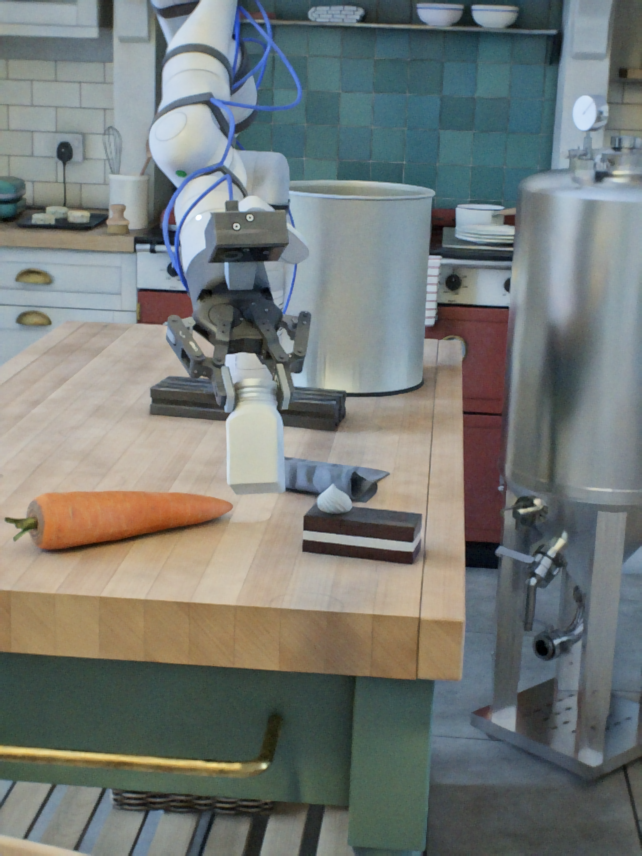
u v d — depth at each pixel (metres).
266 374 2.088
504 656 3.131
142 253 4.026
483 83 4.442
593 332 2.786
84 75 4.538
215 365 1.308
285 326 1.370
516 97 4.444
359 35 4.438
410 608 1.428
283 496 1.767
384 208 2.219
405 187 2.414
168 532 1.623
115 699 1.526
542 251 2.821
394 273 2.254
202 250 1.377
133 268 4.069
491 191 4.518
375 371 2.281
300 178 4.559
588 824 2.852
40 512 1.524
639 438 2.828
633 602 4.020
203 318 1.343
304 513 1.706
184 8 1.692
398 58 4.446
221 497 1.754
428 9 4.260
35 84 4.558
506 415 2.990
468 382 4.017
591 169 2.785
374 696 1.470
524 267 2.876
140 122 4.269
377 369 2.281
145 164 4.242
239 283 1.339
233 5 1.633
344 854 2.319
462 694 3.406
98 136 4.580
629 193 2.720
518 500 2.919
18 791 2.475
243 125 1.889
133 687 1.521
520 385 2.920
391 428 2.102
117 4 4.151
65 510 1.530
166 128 1.469
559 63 4.386
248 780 1.536
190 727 1.527
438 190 4.532
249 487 1.284
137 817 2.406
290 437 2.034
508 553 2.990
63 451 1.924
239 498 1.753
